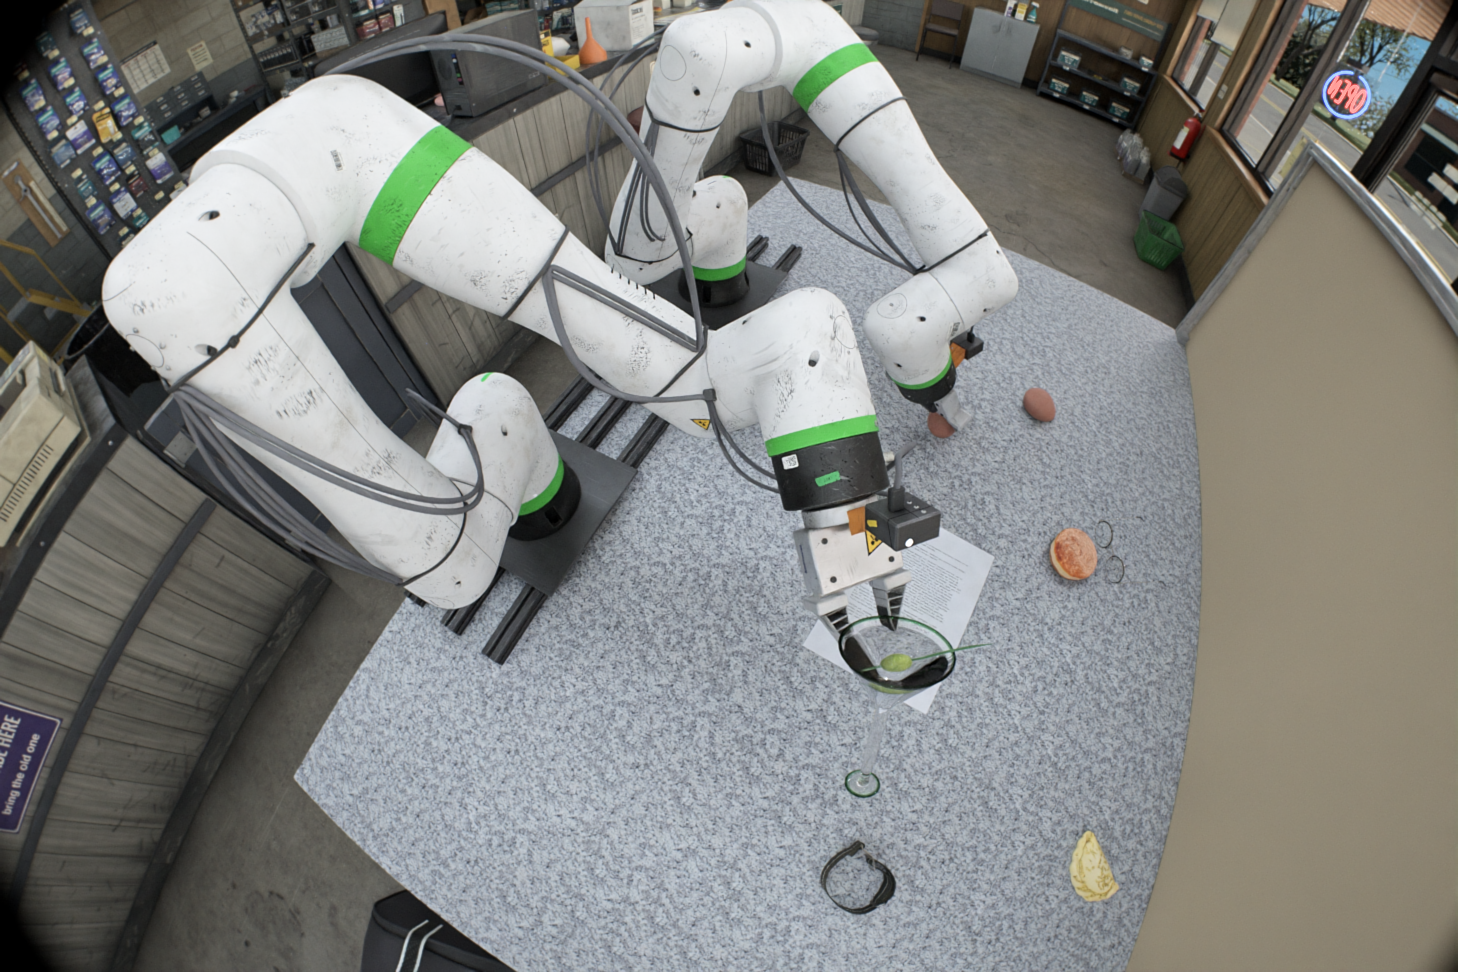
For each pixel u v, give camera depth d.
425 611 0.735
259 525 1.226
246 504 0.301
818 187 1.412
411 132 0.285
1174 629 0.763
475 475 0.547
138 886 0.755
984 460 0.926
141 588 0.831
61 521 0.581
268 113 0.207
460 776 0.616
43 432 0.519
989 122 3.953
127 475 0.742
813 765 0.659
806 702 0.703
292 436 0.281
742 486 0.876
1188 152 2.969
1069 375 1.060
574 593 0.769
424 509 0.338
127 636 0.789
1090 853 0.568
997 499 0.884
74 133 0.873
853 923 0.548
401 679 0.677
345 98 0.244
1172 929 0.455
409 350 1.557
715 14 0.433
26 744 0.464
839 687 0.715
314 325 1.197
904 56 5.104
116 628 0.761
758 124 3.033
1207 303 1.069
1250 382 0.825
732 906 0.558
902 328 0.654
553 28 3.331
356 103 0.251
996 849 0.595
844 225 1.303
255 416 0.249
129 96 1.040
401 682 0.675
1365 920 0.208
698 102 0.501
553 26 3.314
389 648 0.699
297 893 0.996
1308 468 0.595
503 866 0.560
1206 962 0.366
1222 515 0.812
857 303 1.130
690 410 0.507
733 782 0.644
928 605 0.782
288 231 0.231
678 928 0.538
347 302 1.266
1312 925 0.265
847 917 0.552
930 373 0.722
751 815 0.622
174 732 0.965
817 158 3.159
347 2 1.768
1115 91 4.504
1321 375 0.600
